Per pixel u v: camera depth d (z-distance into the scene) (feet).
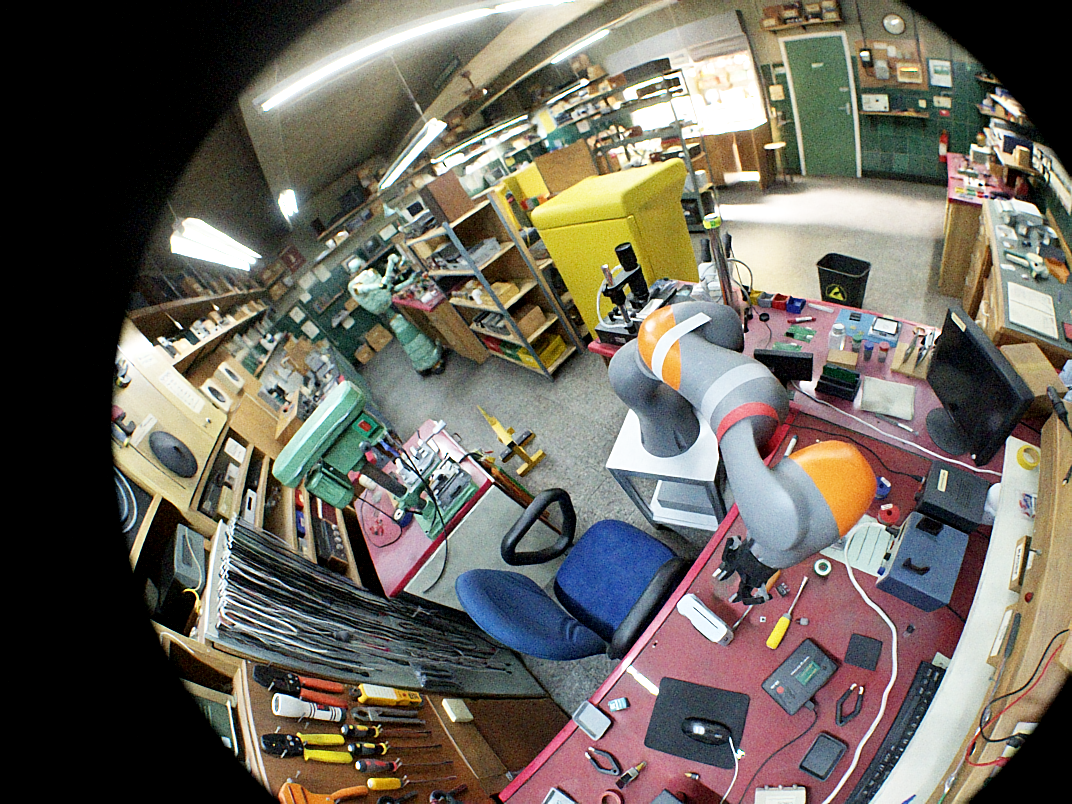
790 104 11.538
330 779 1.134
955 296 6.493
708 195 12.161
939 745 0.974
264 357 9.020
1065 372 2.055
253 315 9.476
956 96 6.580
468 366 12.499
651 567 4.110
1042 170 2.570
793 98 11.184
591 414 8.425
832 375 3.359
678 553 5.614
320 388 10.465
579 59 14.018
